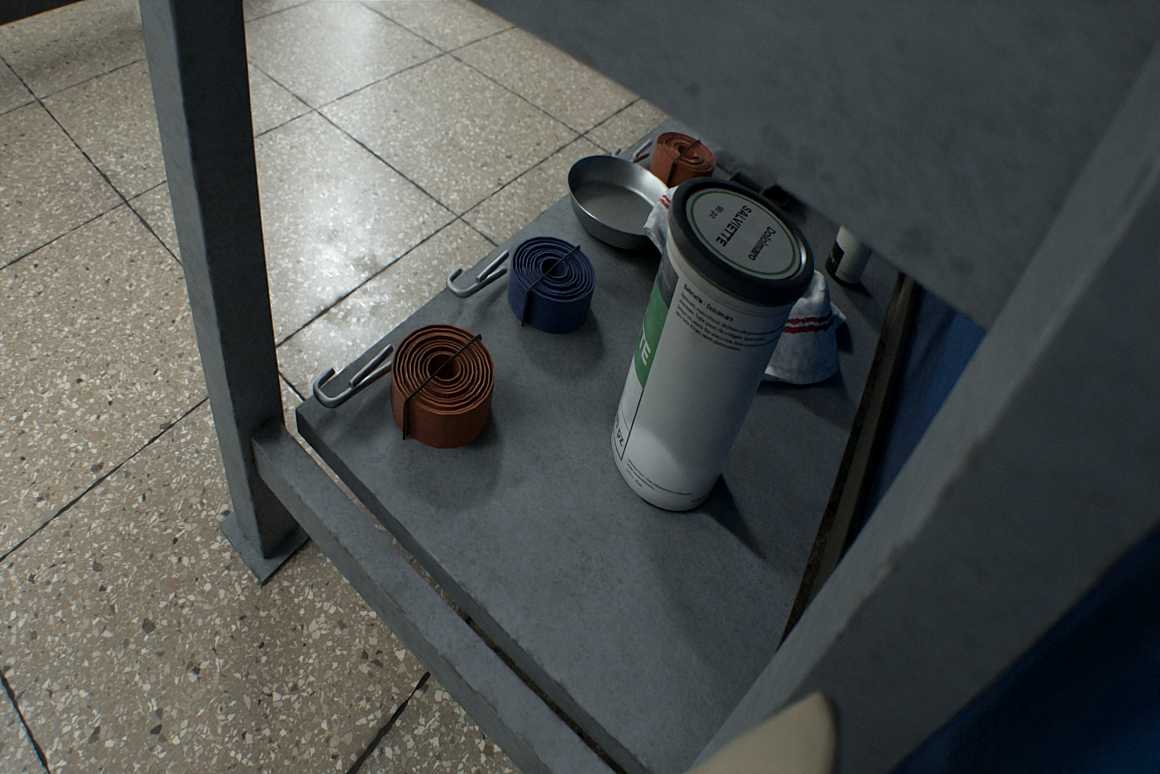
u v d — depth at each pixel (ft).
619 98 4.818
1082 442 0.454
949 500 0.550
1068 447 0.463
